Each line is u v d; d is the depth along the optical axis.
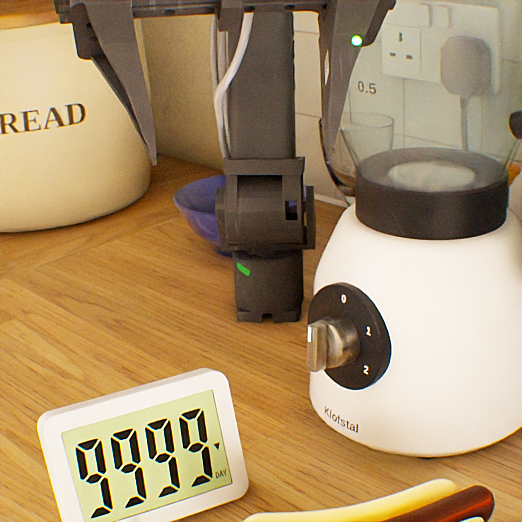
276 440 0.652
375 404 0.607
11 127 0.998
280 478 0.609
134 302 0.875
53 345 0.799
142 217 1.093
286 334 0.803
